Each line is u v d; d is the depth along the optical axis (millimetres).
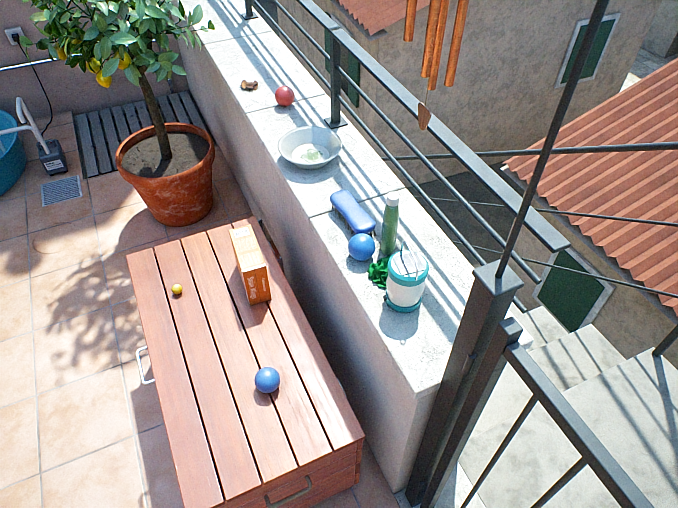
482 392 927
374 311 1188
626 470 1711
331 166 1563
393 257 1123
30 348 2043
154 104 2121
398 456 1446
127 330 2100
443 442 1232
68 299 2211
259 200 2260
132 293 2232
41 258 2376
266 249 1741
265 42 2140
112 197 2670
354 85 1477
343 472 1468
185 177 2232
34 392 1911
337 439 1290
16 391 1915
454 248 1325
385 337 1139
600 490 1667
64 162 2772
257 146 1910
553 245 885
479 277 780
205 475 1230
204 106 3015
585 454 700
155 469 1717
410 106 1194
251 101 1821
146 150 2404
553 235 902
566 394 1900
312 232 1544
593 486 1676
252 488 1211
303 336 1501
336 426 1313
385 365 1280
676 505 1635
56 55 1833
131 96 3349
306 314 2081
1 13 2735
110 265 2345
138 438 1790
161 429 1812
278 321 1538
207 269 1681
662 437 1787
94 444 1776
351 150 1618
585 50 503
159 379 1406
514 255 1019
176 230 2500
